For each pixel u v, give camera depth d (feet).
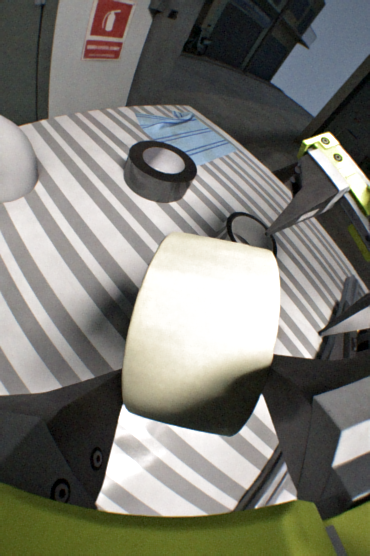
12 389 0.561
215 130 1.966
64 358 0.687
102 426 0.209
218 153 1.715
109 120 1.397
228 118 8.842
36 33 0.868
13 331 0.645
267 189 1.763
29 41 0.894
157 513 0.532
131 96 2.173
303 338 1.169
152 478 0.600
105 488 0.526
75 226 0.923
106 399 0.237
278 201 1.745
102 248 0.932
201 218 1.253
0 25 0.608
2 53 0.826
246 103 12.331
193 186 1.363
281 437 0.181
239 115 9.866
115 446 0.616
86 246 0.905
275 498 0.604
